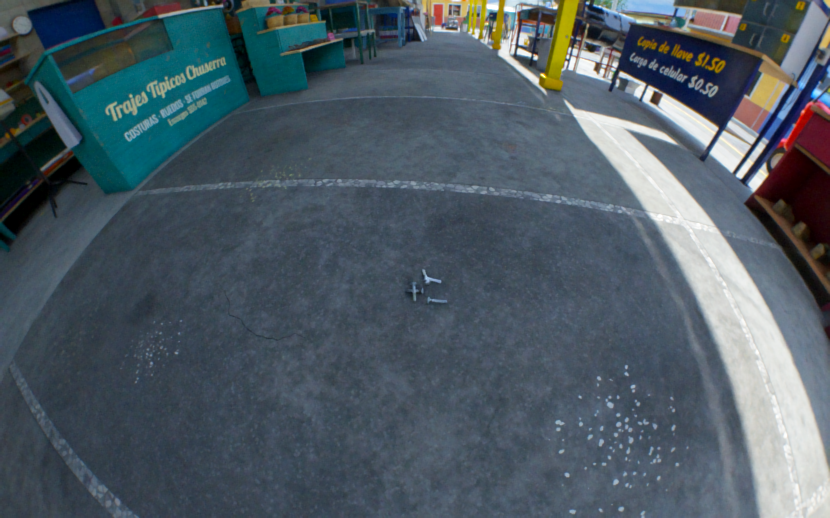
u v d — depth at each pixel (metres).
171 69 0.941
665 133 1.467
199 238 0.648
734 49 0.688
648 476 0.269
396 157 0.902
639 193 0.815
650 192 0.829
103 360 0.366
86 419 0.263
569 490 0.284
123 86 0.687
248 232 0.658
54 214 0.834
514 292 0.535
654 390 0.370
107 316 0.448
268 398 0.384
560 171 0.871
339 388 0.407
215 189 0.824
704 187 0.933
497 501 0.287
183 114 1.145
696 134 1.729
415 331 0.480
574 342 0.455
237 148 1.062
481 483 0.307
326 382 0.412
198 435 0.319
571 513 0.258
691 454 0.271
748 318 0.437
